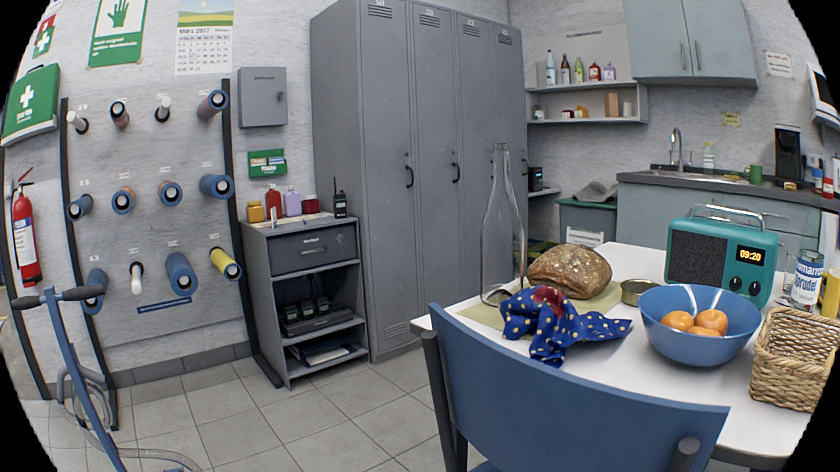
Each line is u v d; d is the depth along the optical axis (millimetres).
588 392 322
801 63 1227
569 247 797
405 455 1288
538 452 395
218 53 1690
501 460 464
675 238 709
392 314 1959
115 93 1375
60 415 1128
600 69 2381
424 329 676
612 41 2318
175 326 1710
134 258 1551
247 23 1751
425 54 1873
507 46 2243
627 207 1947
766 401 323
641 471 300
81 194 1339
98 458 980
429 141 1963
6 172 997
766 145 1638
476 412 483
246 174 1896
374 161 1782
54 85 1067
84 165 1331
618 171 2509
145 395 1520
